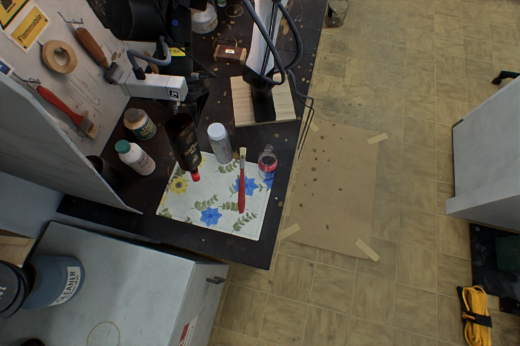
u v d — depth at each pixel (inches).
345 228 61.84
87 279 25.94
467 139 63.71
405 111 74.05
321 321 54.79
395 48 83.13
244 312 55.71
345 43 84.22
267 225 27.68
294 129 31.99
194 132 19.70
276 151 30.91
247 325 54.77
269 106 32.29
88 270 26.26
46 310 24.94
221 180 29.59
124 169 30.39
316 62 81.34
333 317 55.02
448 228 61.52
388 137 70.97
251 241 27.09
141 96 14.04
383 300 56.05
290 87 34.40
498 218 57.02
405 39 84.56
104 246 27.13
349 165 67.88
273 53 16.50
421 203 63.92
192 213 28.23
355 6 90.85
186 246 27.01
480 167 57.35
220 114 32.99
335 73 79.57
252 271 58.79
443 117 73.11
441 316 54.67
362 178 66.47
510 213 52.97
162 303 25.02
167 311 24.76
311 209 63.71
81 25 24.46
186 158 20.08
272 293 57.01
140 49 33.89
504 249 56.17
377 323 54.43
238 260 26.41
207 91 18.29
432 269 58.18
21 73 20.23
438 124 72.27
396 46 83.45
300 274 58.37
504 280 56.04
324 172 67.27
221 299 56.74
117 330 24.22
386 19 88.17
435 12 89.17
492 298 55.75
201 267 30.01
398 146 69.90
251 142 31.42
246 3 14.18
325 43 84.34
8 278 13.65
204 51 37.07
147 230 27.69
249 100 33.03
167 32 14.55
